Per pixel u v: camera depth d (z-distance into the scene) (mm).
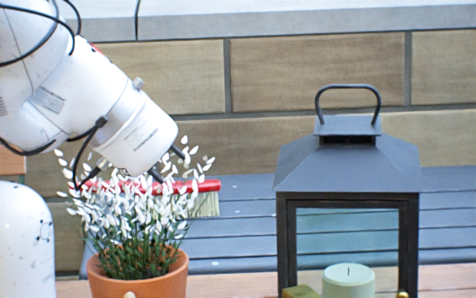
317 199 1269
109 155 1224
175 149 1242
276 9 2506
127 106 1195
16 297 1111
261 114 2563
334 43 2520
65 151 2567
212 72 2529
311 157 1284
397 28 2516
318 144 1301
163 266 1394
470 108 2576
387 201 1258
